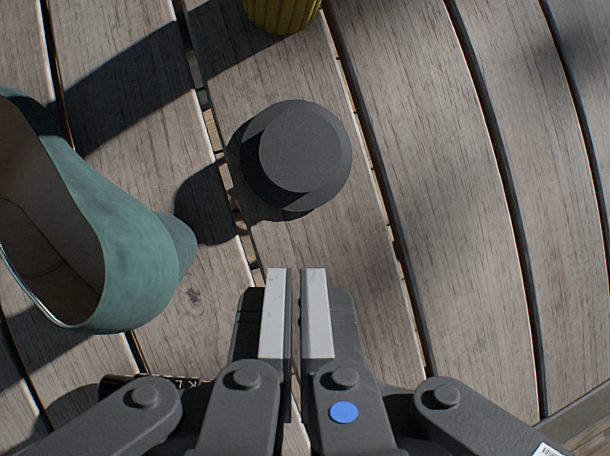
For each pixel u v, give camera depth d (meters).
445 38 0.259
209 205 0.246
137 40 0.234
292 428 0.260
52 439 0.057
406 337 0.266
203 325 0.249
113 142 0.237
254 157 0.242
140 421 0.064
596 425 1.171
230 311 0.251
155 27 0.235
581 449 1.169
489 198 0.268
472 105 0.263
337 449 0.061
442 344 0.270
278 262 0.253
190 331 0.249
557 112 0.273
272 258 0.252
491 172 0.267
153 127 0.239
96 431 0.060
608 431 1.183
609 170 0.282
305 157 0.228
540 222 0.275
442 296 0.268
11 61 0.223
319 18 0.248
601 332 0.290
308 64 0.249
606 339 0.291
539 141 0.271
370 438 0.062
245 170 0.243
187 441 0.068
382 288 0.262
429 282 0.266
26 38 0.224
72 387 0.240
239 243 0.250
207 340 0.250
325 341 0.086
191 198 0.245
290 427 0.260
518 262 0.274
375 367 0.264
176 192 0.243
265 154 0.225
